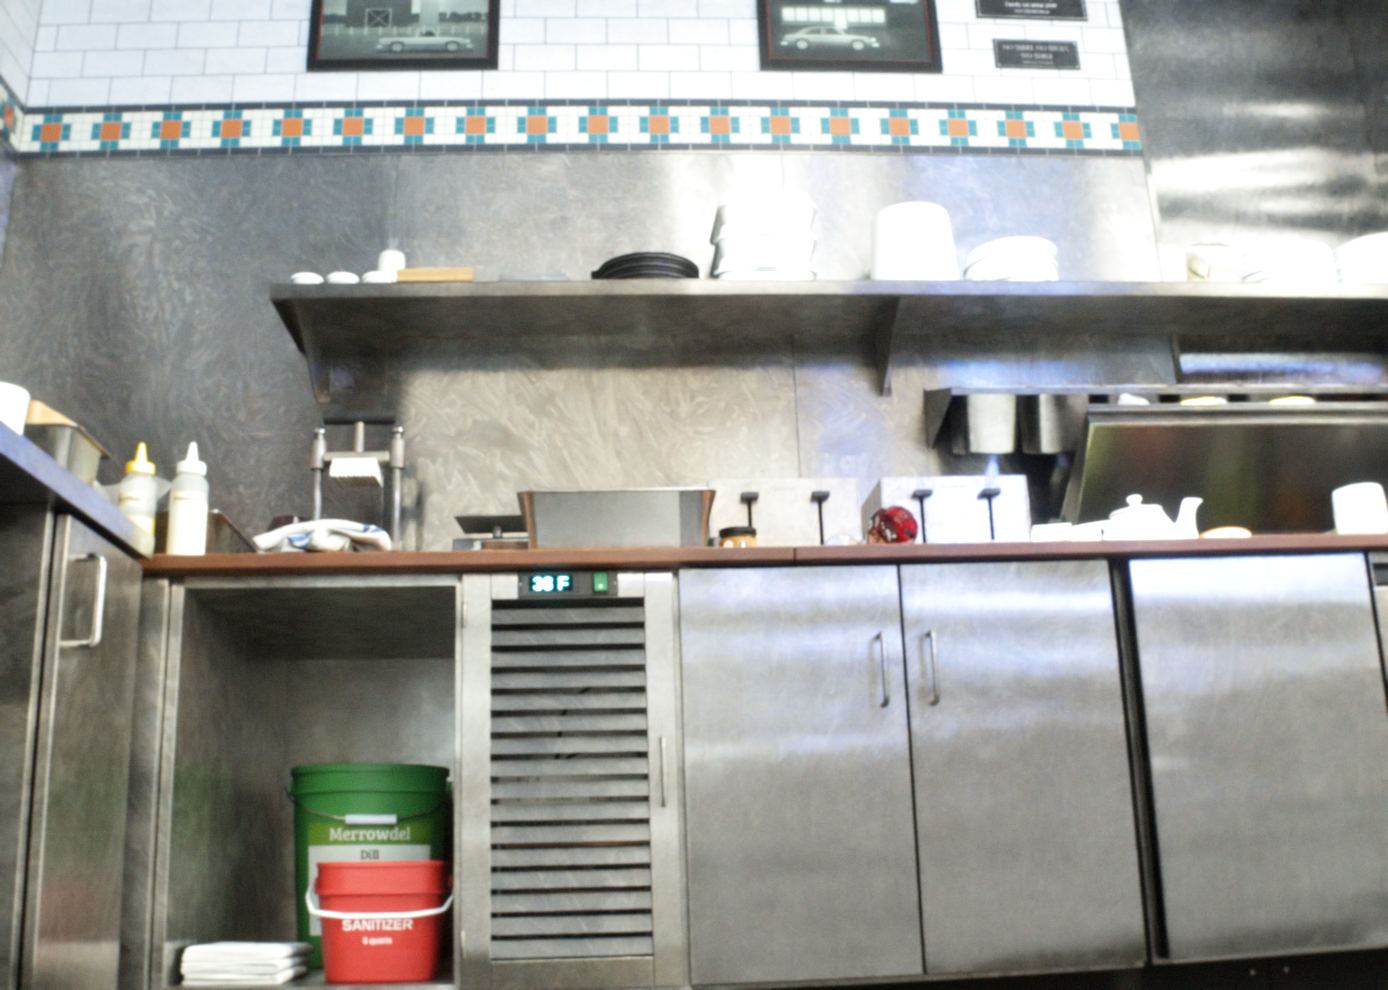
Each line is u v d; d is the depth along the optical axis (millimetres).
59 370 3132
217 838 2350
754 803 2138
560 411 3182
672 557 2211
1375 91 3514
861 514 3000
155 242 3238
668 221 3338
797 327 3231
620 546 2241
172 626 2179
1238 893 2143
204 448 3102
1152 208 3434
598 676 2194
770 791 2145
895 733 2184
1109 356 3313
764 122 3433
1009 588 2263
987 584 2263
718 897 2093
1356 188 3499
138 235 3240
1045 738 2196
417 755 2891
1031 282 3011
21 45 3289
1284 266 3139
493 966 2048
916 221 3099
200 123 3336
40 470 1686
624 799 2200
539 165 3359
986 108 3488
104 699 1932
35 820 1701
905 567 2262
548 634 2209
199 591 2223
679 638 2229
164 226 3251
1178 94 3542
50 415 2379
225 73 3380
